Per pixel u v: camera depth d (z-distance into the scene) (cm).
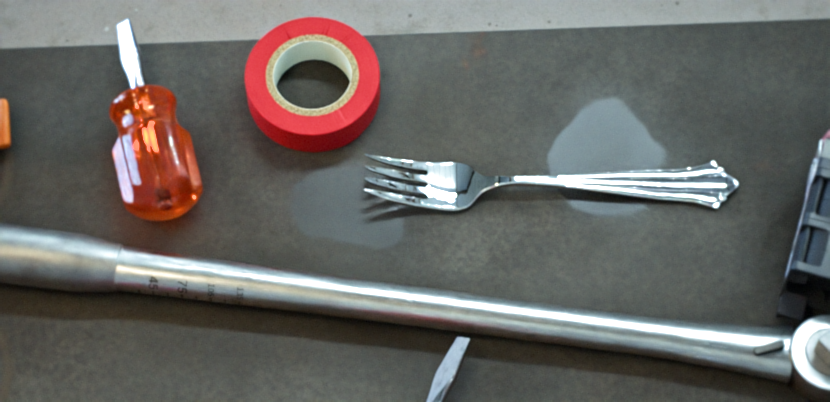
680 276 107.5
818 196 105.1
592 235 108.4
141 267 105.2
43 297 107.0
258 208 109.1
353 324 106.3
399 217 108.8
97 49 113.2
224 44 113.3
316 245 108.2
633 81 112.3
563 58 112.9
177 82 112.3
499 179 108.8
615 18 218.5
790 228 108.6
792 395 104.7
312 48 111.8
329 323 106.3
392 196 108.1
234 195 109.4
